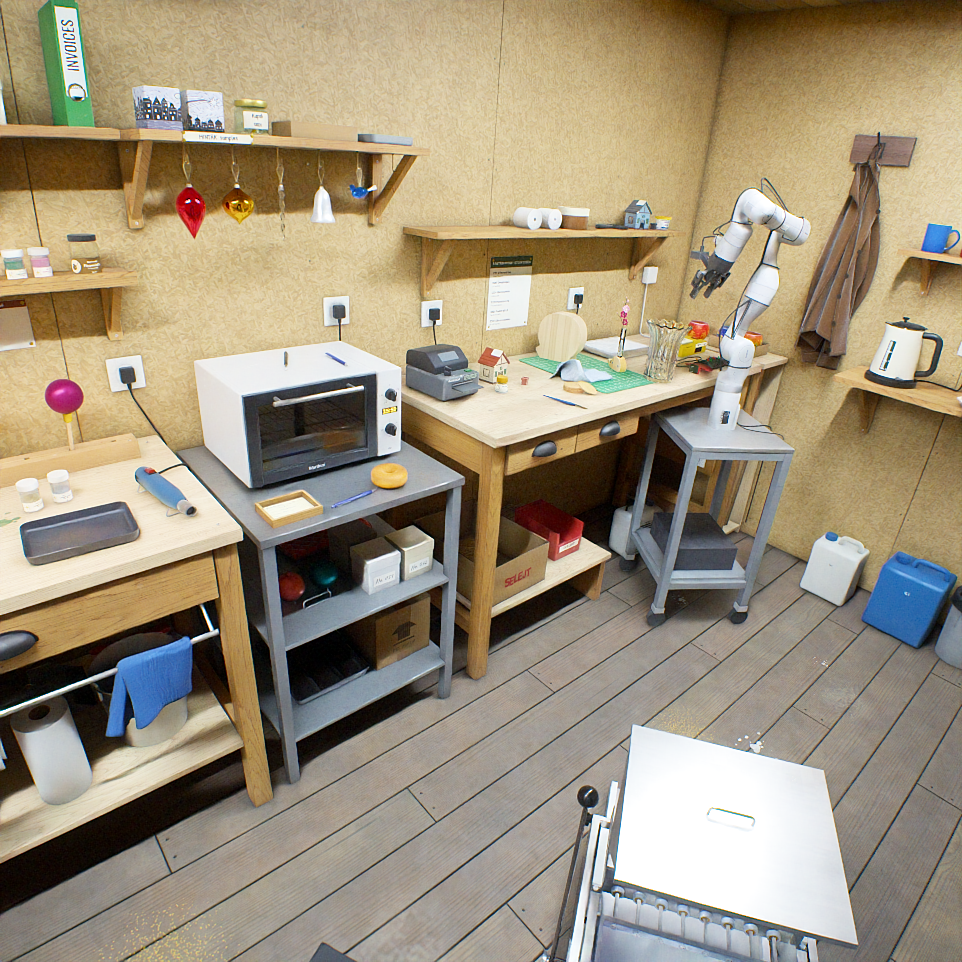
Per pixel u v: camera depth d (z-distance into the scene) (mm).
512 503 2822
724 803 1212
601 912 1440
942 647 2345
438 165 1944
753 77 2558
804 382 2731
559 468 2954
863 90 2271
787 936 1252
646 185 2610
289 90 1579
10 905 1365
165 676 1243
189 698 1655
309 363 1672
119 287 1394
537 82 2063
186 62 1408
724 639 2402
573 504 3144
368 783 1746
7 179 1276
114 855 1497
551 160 2229
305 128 1431
